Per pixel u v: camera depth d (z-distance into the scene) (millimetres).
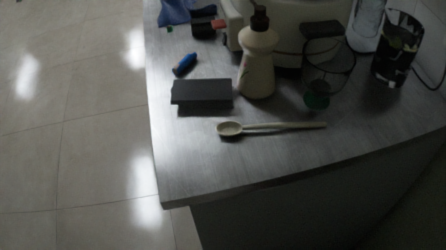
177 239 1289
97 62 2115
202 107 555
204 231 565
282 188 499
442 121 523
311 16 508
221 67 634
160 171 477
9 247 1171
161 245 1269
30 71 2107
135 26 2401
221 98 542
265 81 537
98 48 2229
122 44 2243
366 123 528
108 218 1349
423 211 680
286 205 561
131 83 1951
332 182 537
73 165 1544
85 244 1253
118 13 2567
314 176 497
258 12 456
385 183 637
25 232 1255
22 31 2567
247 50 490
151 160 1565
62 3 2851
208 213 506
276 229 656
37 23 2626
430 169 648
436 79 581
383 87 588
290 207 574
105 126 1720
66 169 1526
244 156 492
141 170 1526
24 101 1886
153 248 1258
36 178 1481
